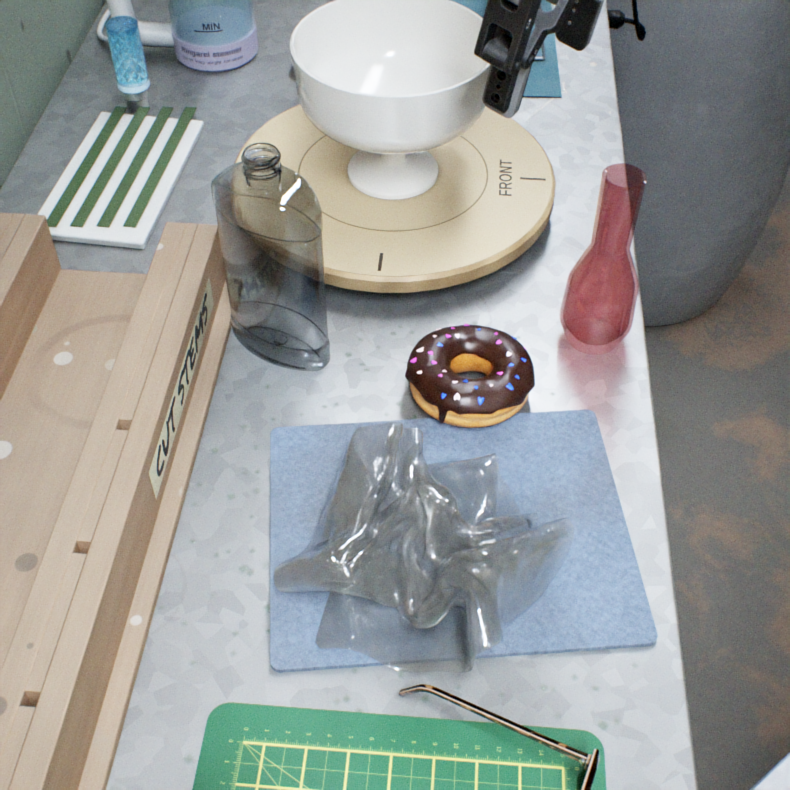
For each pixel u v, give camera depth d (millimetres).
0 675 580
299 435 784
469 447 777
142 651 662
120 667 647
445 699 614
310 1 1253
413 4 923
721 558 1786
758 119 1773
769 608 1720
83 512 656
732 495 1877
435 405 771
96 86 1121
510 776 609
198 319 804
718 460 1932
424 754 618
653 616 685
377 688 649
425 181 938
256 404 810
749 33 1642
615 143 1054
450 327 820
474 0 1253
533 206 924
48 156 1033
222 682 652
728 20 1626
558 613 682
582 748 621
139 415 711
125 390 727
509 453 773
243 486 756
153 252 934
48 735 557
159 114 1068
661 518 739
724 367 2096
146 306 786
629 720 636
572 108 1097
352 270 864
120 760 617
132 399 722
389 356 847
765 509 1857
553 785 606
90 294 881
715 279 2070
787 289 2257
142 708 640
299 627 673
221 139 1055
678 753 622
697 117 1753
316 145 986
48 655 589
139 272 915
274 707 638
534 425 792
